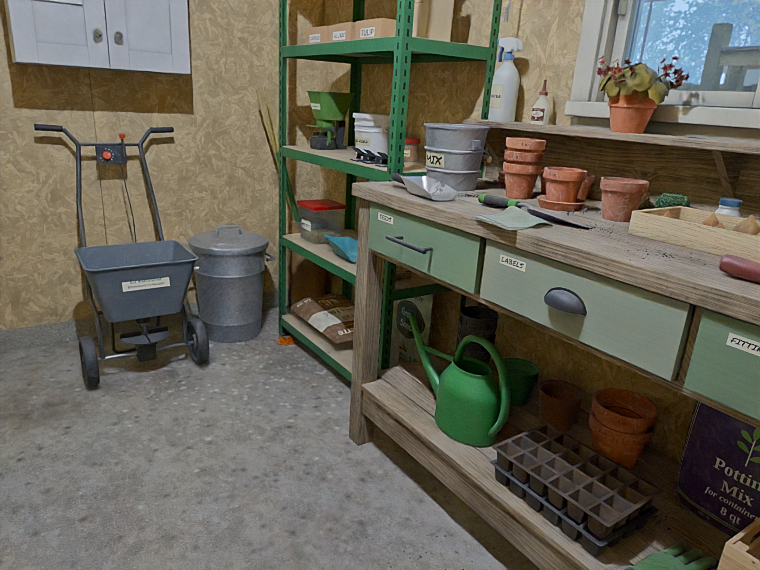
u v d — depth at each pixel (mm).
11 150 2283
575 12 1658
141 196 2611
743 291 862
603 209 1374
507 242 1223
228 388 2289
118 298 2133
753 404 860
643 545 1254
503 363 1500
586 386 1804
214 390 2268
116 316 2168
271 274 3105
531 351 1979
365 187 1664
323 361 2569
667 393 1578
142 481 1724
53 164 2379
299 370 2472
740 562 979
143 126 2527
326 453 1910
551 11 1725
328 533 1562
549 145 1771
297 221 2912
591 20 1601
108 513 1588
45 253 2462
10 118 2250
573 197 1454
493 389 1551
